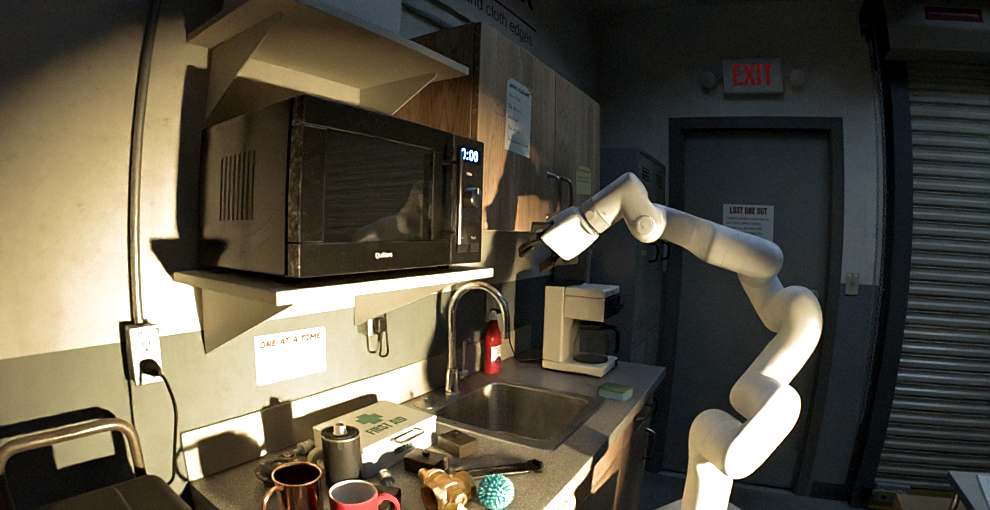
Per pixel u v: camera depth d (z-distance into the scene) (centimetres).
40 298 54.8
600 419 126.5
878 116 191.3
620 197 95.6
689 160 250.0
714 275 246.7
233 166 69.7
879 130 191.8
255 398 93.4
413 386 139.7
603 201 97.4
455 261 92.5
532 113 132.6
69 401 58.6
